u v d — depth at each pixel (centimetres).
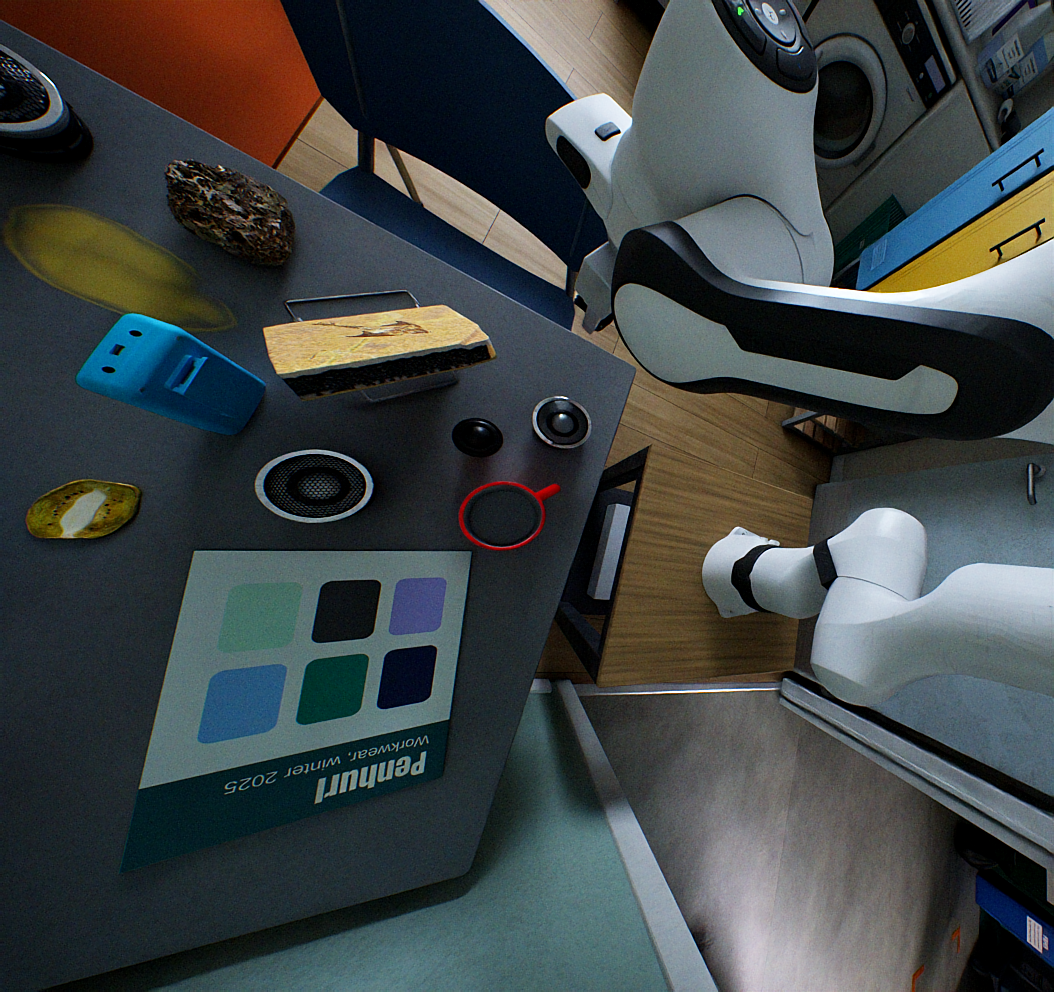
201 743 30.6
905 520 43.5
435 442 42.1
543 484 49.0
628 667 56.0
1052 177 104.5
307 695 34.4
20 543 26.7
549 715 88.5
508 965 35.8
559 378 51.3
